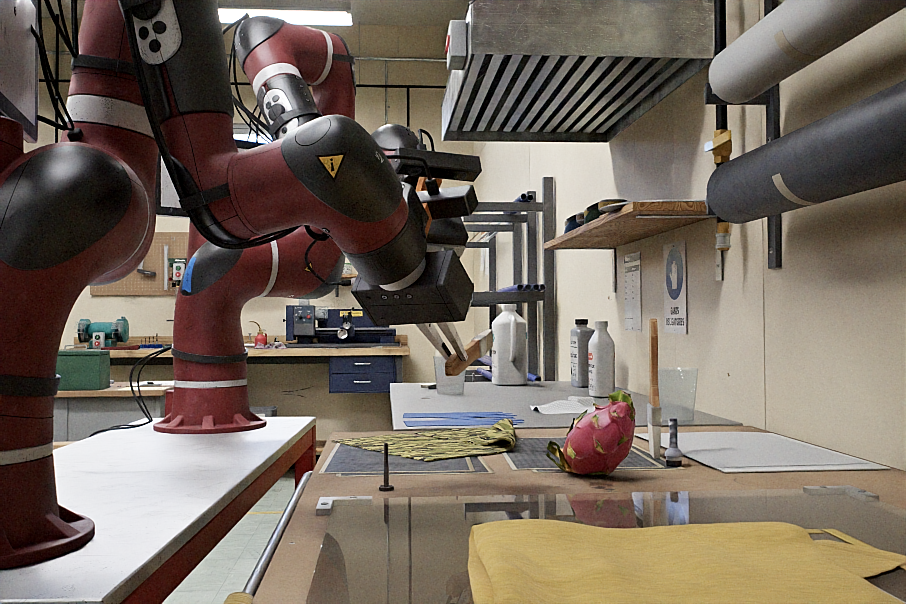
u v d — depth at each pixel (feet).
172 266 19.245
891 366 3.748
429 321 3.126
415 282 2.995
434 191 3.184
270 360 20.427
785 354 4.739
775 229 4.773
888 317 3.769
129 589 2.275
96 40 3.184
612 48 5.650
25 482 2.511
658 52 5.674
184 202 2.749
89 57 3.159
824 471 3.586
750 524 2.273
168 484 3.542
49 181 2.489
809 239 4.467
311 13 16.279
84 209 2.525
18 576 2.278
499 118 7.811
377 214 2.702
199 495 3.316
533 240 12.255
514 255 13.586
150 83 2.747
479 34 5.581
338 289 20.899
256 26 5.039
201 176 2.721
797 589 1.850
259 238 2.874
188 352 5.211
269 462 4.252
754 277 5.132
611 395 3.496
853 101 4.044
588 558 2.037
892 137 2.914
